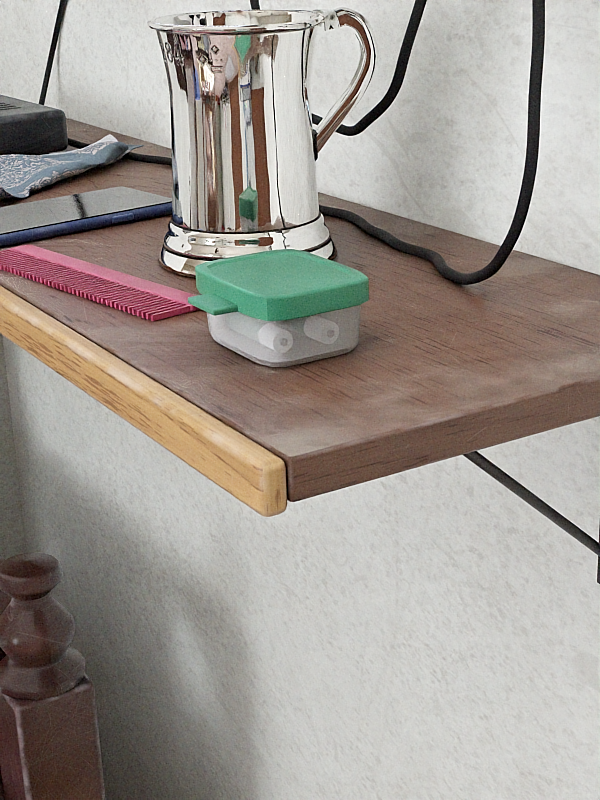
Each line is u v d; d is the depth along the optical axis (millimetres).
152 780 1530
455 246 800
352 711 1085
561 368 591
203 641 1320
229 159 731
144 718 1510
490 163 795
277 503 509
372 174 902
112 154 1069
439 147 834
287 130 735
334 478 520
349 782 1116
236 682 1272
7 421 1700
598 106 710
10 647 1077
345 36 896
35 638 1073
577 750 841
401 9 838
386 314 675
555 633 835
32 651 1074
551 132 745
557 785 867
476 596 901
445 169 833
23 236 838
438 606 943
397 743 1033
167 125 1152
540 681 859
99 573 1539
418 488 934
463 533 898
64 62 1317
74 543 1592
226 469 527
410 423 535
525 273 739
